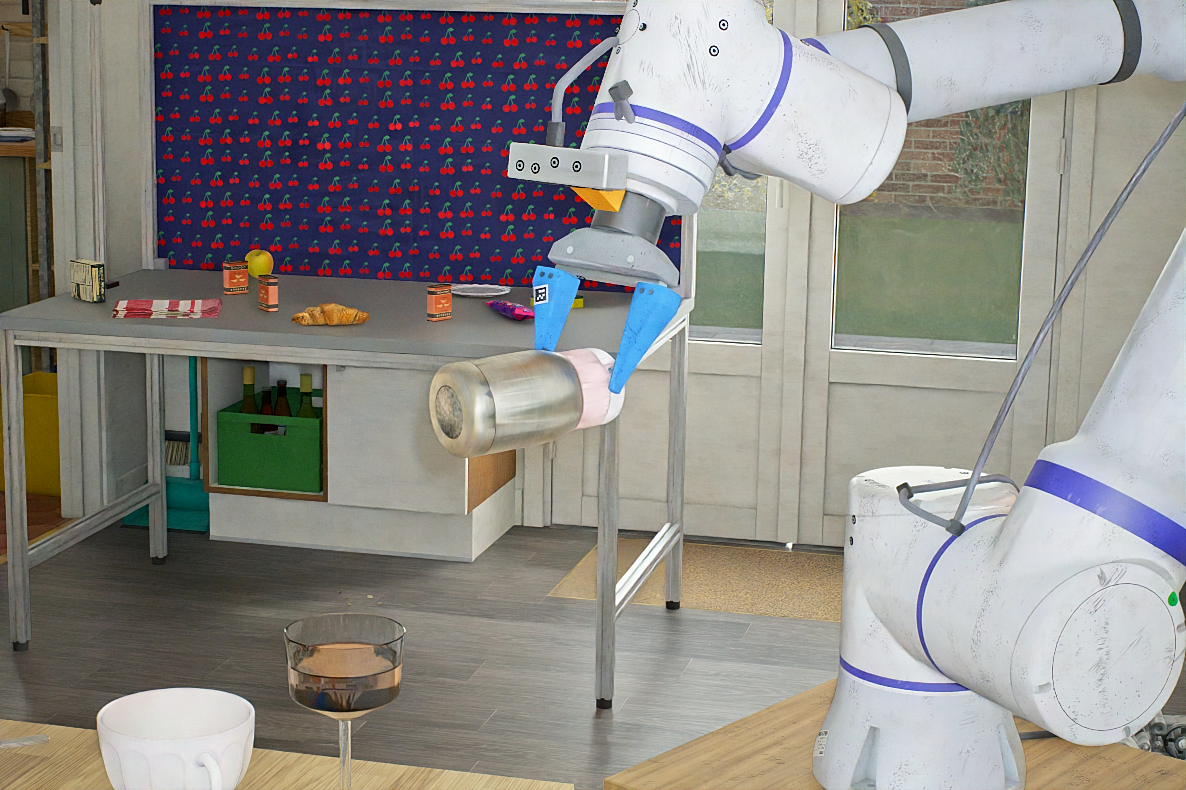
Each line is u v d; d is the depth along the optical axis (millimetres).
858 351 5776
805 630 5170
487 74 5222
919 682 1971
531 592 5440
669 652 4987
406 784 1743
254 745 4351
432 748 4354
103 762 1777
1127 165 5511
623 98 1560
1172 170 5486
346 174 5351
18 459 4819
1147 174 5502
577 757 4319
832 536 5879
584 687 4736
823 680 4810
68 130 5840
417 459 5621
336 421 5657
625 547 5875
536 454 6032
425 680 4763
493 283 5315
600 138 1579
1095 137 5518
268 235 5428
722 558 5784
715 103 1584
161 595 5354
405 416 5607
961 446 5763
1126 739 3960
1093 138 5508
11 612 4891
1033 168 5570
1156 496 1788
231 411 5866
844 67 1655
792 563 5747
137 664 4831
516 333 4646
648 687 4744
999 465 5748
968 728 1980
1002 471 5749
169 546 5798
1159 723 4068
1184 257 1850
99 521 5241
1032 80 1872
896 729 1981
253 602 5312
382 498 5665
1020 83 1868
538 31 5174
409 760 4286
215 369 5795
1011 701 1811
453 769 4243
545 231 5261
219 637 5034
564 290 1615
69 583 5440
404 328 4684
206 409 5765
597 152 1510
